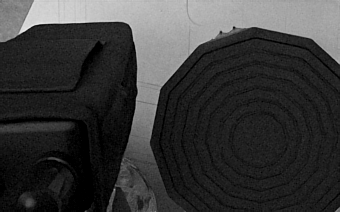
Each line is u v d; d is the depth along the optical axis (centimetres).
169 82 32.4
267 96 32.0
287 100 32.0
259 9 37.5
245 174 32.9
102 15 38.4
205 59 32.0
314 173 32.5
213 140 32.7
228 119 32.5
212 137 32.7
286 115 32.1
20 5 131.3
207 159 32.9
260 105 32.2
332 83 31.6
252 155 32.7
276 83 31.9
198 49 32.0
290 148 32.4
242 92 32.2
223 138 32.7
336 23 37.2
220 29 37.9
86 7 38.5
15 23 132.1
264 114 32.2
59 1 38.6
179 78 32.3
